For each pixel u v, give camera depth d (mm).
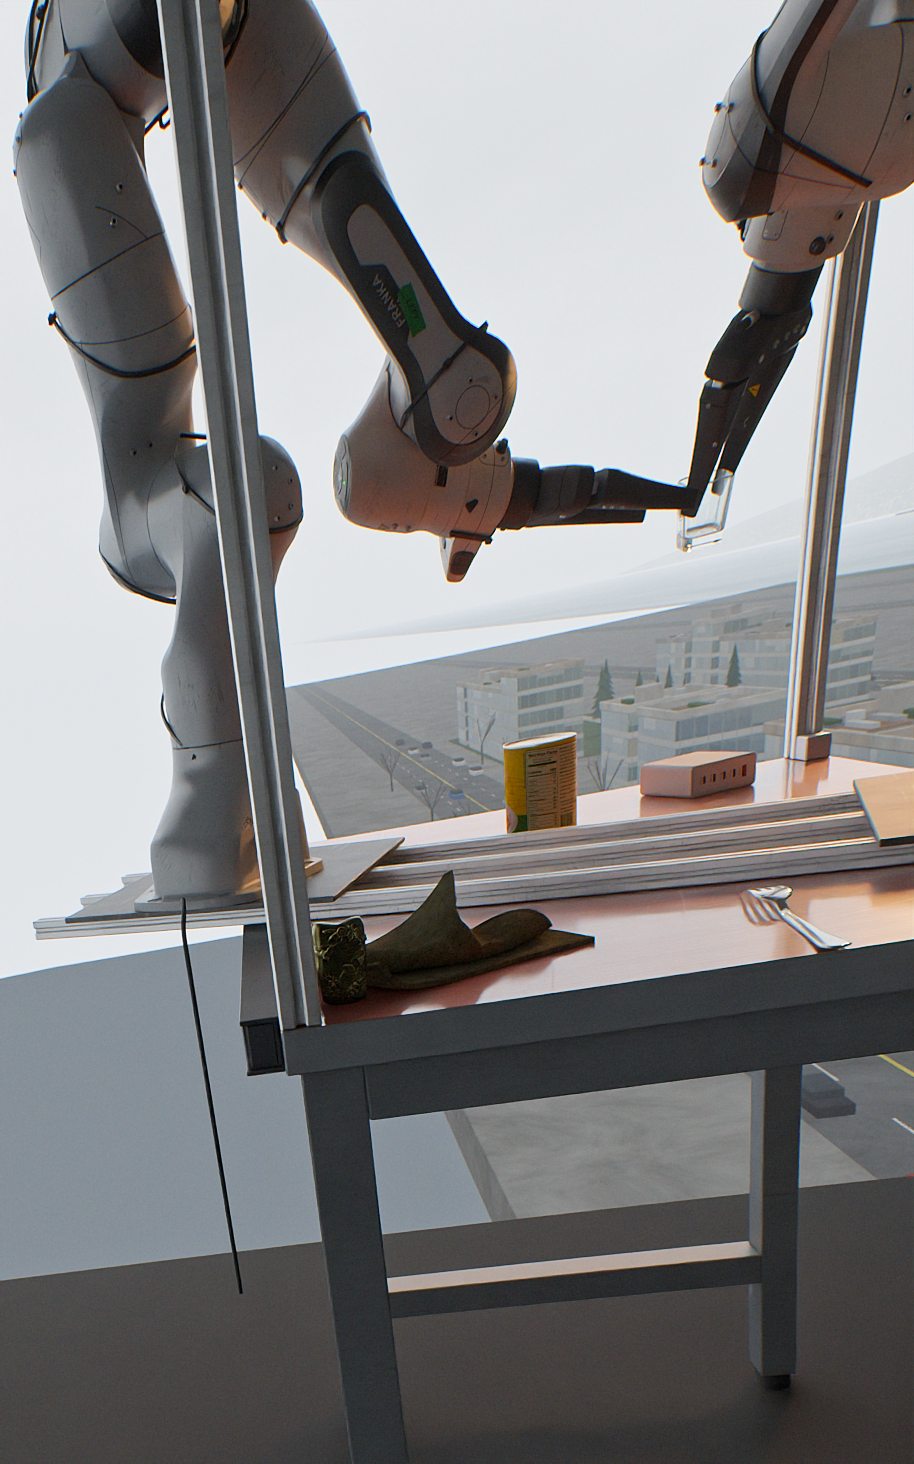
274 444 1087
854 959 805
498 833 1436
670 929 919
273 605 743
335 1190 898
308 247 1146
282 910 818
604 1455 1750
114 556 1226
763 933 868
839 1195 2348
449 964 909
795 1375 1860
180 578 1145
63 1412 2064
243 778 1209
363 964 868
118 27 991
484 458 1302
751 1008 820
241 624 748
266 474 1075
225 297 691
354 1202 901
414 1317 2166
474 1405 1900
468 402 1176
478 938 943
